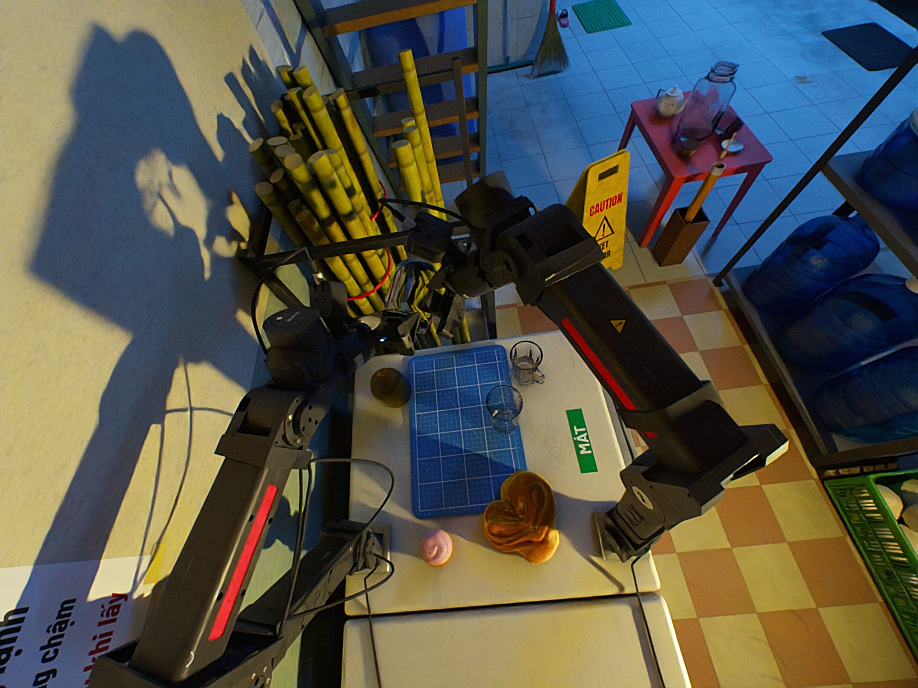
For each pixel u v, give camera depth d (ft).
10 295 0.987
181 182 1.665
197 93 1.855
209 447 1.609
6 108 1.034
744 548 4.170
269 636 1.090
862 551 3.944
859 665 3.589
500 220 1.109
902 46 7.832
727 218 5.885
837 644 3.684
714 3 9.765
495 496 2.201
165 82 1.650
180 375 1.510
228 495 1.040
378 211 2.992
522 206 1.114
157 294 1.455
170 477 1.396
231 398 1.792
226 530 0.987
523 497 2.029
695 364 5.250
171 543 1.359
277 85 2.763
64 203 1.156
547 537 1.950
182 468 1.455
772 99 7.648
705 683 3.695
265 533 1.091
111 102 1.368
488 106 8.997
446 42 5.909
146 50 1.566
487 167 7.926
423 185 2.303
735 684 3.659
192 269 1.658
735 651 3.774
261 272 2.091
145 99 1.526
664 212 5.649
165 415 1.413
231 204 2.008
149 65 1.571
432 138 7.234
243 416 1.155
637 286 5.994
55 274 1.103
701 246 6.180
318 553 1.605
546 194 7.284
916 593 3.547
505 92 9.178
